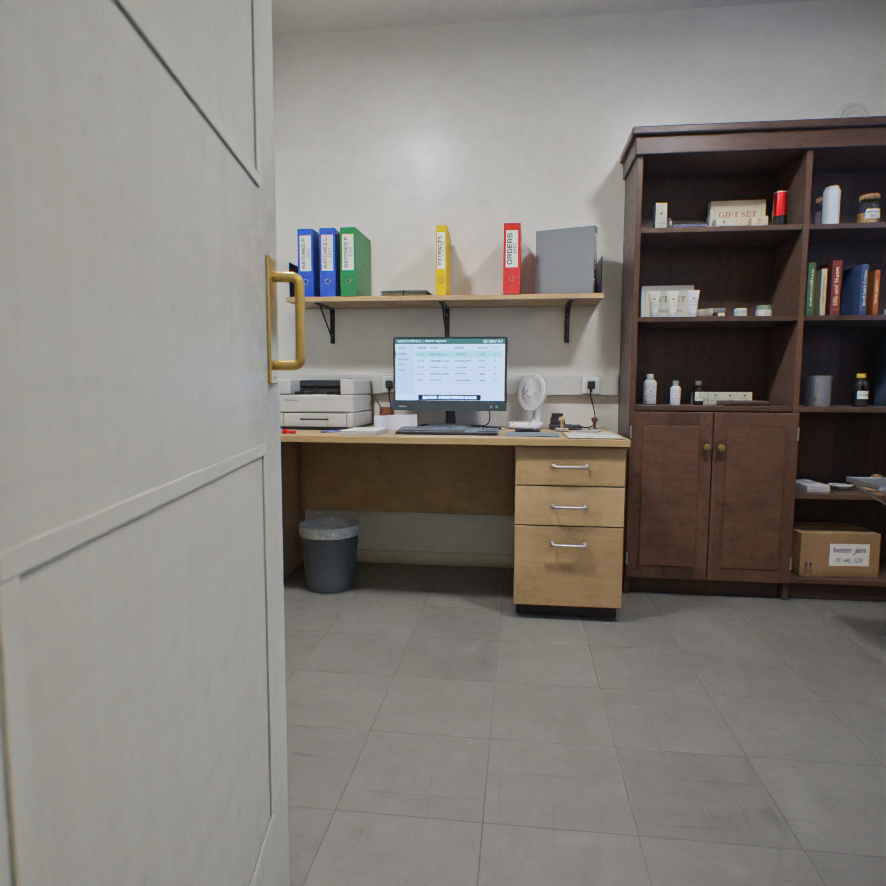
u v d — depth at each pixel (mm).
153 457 553
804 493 2777
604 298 3118
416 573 3190
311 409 2904
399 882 1211
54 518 399
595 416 3100
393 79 3139
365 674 2078
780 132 2621
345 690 1969
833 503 3059
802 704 1894
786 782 1521
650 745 1675
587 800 1453
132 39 512
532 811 1414
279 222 3275
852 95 2903
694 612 2658
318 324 3301
